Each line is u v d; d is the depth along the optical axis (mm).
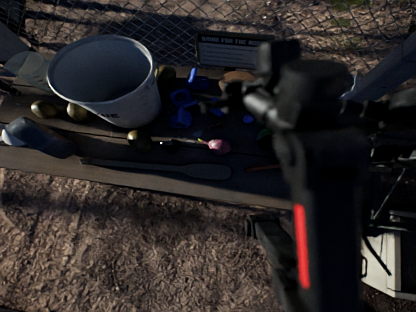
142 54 643
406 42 900
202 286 1254
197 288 1252
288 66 237
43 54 934
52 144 639
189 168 737
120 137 803
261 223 539
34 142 617
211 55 782
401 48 922
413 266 1068
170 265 1294
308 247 239
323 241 231
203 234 1340
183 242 1330
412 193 1361
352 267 235
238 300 1225
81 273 1300
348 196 225
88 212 1409
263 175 737
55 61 618
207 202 1397
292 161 231
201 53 779
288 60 277
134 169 762
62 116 838
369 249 1208
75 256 1331
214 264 1286
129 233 1359
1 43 1218
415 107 369
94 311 1238
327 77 212
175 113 822
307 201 230
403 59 902
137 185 744
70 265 1316
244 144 773
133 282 1275
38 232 1383
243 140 778
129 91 855
